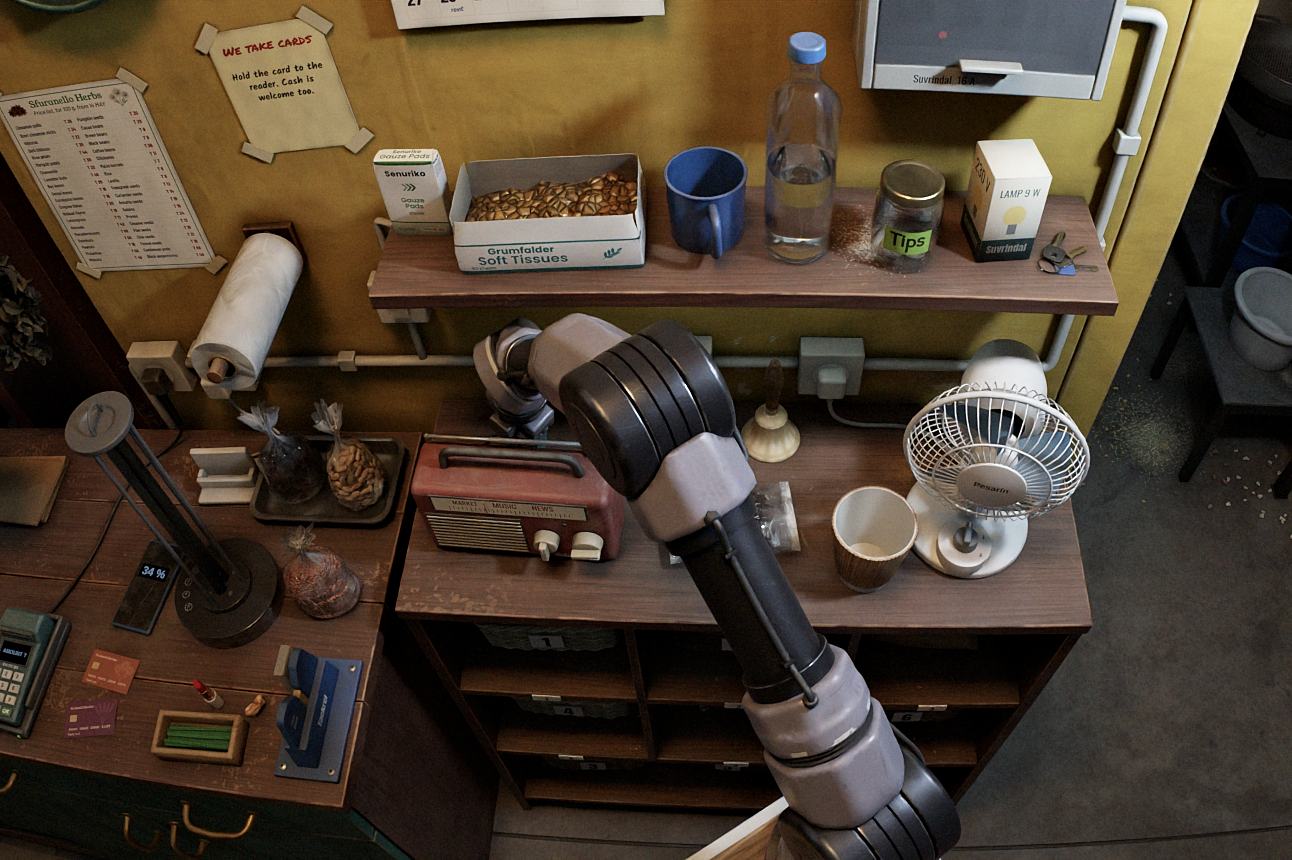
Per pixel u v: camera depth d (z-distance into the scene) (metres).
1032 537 1.258
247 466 1.460
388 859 1.459
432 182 1.039
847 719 0.778
